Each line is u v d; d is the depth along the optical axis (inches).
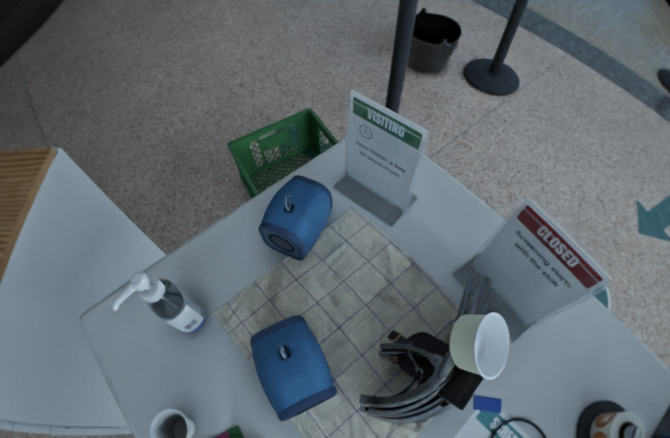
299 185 23.44
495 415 19.64
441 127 70.32
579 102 74.20
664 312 50.18
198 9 96.04
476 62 79.05
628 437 16.09
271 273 24.40
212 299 23.59
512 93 75.40
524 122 70.91
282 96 75.74
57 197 29.75
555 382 20.38
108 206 37.64
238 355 21.75
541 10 94.20
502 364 17.25
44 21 100.02
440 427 19.47
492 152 66.90
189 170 66.11
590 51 84.43
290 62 81.65
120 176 65.90
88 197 34.20
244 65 81.58
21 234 25.54
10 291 24.17
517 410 19.72
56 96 79.42
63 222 30.55
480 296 19.41
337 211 26.86
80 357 32.02
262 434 19.50
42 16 98.57
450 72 78.98
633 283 52.94
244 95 76.22
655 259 54.88
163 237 59.03
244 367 21.39
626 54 84.67
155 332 22.50
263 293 23.69
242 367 21.39
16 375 23.86
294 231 21.96
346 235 25.77
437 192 27.55
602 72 80.02
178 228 59.85
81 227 33.11
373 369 21.17
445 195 27.39
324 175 28.59
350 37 86.32
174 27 91.68
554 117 71.70
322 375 17.77
